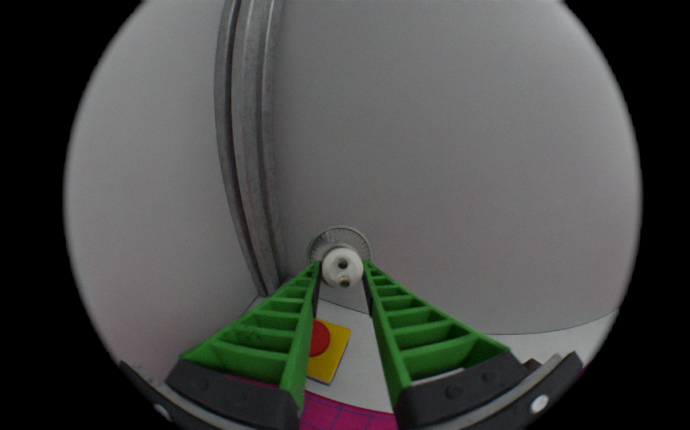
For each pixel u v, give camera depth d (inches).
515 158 4.59
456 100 4.56
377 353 8.05
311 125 6.24
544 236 5.12
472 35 3.45
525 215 5.16
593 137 2.81
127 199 2.88
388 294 3.37
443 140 5.20
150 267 3.73
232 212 7.28
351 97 5.45
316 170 6.97
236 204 7.00
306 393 5.73
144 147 3.17
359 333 9.09
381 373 7.02
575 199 4.04
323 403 5.37
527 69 3.24
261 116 5.97
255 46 4.33
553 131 3.67
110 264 2.13
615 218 2.89
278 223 8.63
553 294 5.84
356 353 8.01
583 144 3.19
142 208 3.44
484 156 4.96
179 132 4.25
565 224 4.55
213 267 6.74
